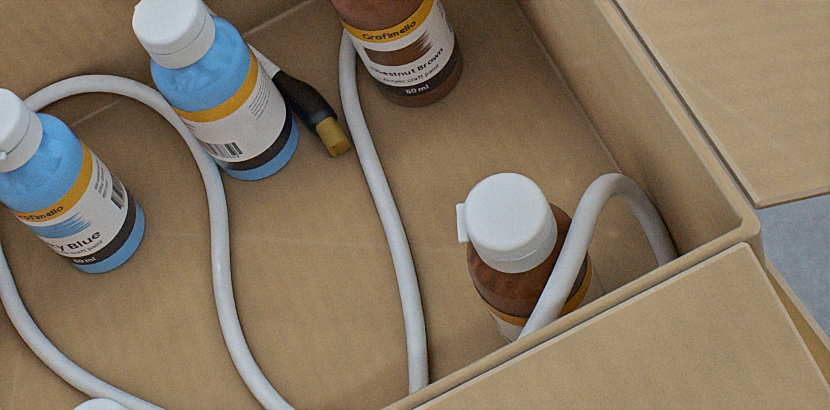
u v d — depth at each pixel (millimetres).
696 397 318
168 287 536
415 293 496
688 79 357
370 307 505
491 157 523
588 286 431
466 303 495
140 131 580
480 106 536
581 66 465
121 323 534
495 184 409
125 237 539
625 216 494
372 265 514
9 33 540
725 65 363
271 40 584
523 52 543
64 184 500
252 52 516
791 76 365
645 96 372
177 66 489
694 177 362
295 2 587
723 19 376
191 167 562
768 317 320
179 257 542
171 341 523
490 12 558
